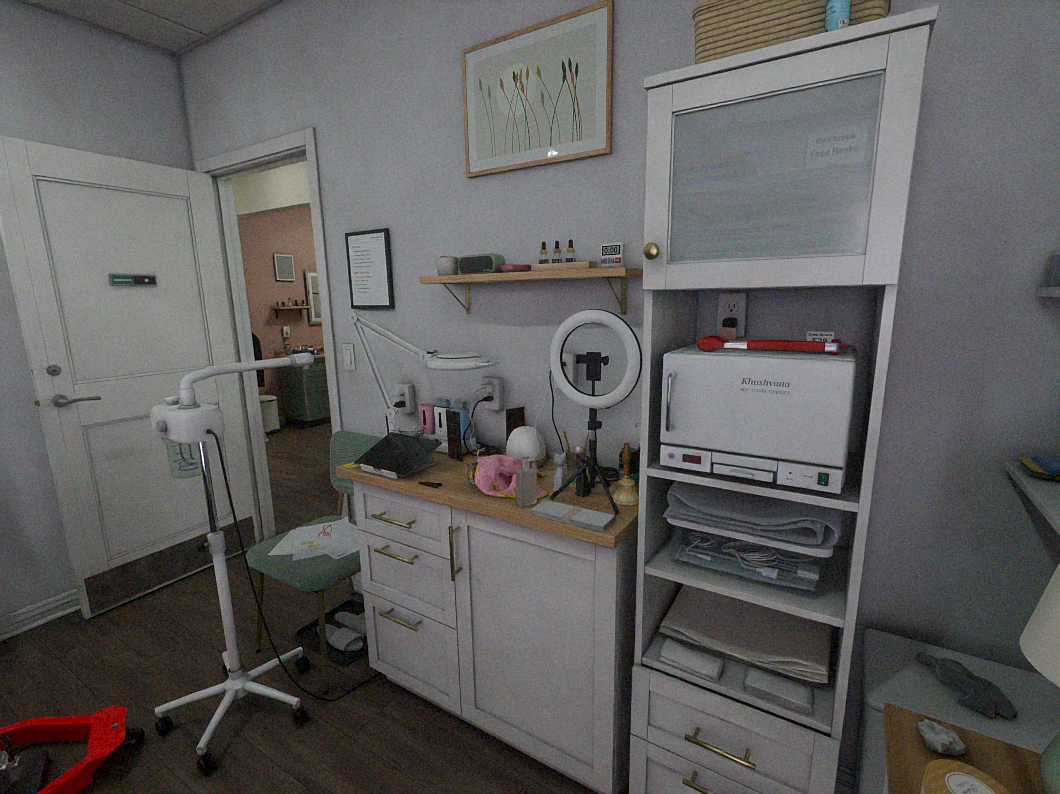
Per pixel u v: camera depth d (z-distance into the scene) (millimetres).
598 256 1555
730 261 993
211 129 2504
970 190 1085
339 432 2232
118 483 2357
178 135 2576
